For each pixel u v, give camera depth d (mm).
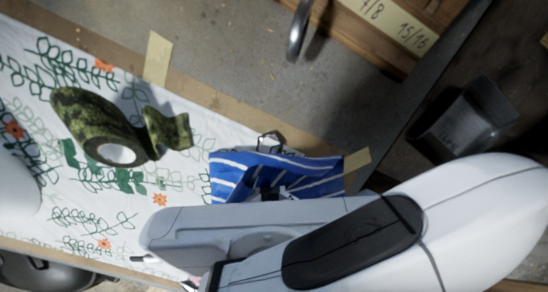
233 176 197
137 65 169
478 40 228
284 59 169
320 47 166
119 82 175
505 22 221
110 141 164
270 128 197
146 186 225
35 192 221
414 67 174
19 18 154
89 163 211
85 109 145
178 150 200
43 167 212
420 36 149
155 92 179
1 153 191
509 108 250
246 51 166
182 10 153
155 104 184
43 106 183
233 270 58
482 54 235
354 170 220
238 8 153
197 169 216
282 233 86
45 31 158
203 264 113
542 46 232
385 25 150
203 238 90
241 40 163
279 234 87
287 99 184
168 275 298
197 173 218
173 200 234
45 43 161
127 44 163
